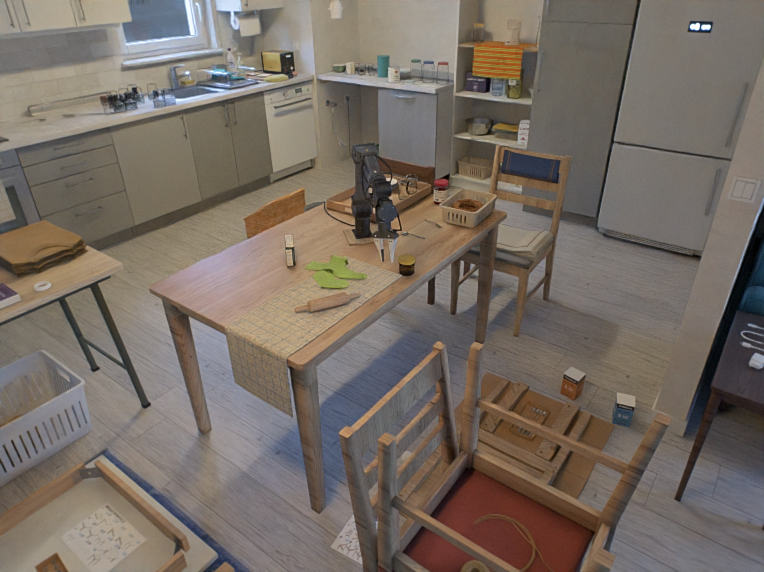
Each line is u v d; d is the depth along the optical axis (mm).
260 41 5220
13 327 3160
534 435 2334
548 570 1330
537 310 3211
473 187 4897
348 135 5658
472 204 2559
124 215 3986
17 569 1856
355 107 5620
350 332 1789
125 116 3762
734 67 3100
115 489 2127
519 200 3103
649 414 2464
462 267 3678
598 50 3576
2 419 2449
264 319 1836
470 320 3135
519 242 2902
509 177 3096
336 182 5152
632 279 3499
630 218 3798
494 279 3532
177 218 4426
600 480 2158
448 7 4687
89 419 2414
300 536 1971
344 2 5069
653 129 3481
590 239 4008
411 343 2956
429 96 4469
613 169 3731
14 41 3640
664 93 3361
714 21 3069
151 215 4161
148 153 3995
